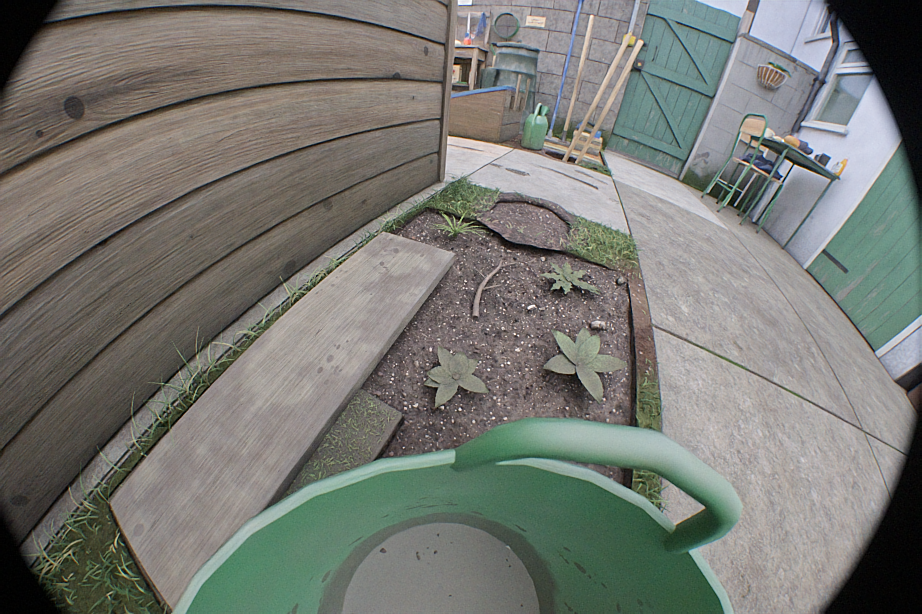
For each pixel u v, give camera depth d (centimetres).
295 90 33.6
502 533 23.8
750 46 95.7
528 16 177.0
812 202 97.1
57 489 13.1
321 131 42.3
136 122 16.6
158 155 20.5
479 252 68.4
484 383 41.4
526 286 59.7
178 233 27.0
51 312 13.5
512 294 57.8
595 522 13.4
